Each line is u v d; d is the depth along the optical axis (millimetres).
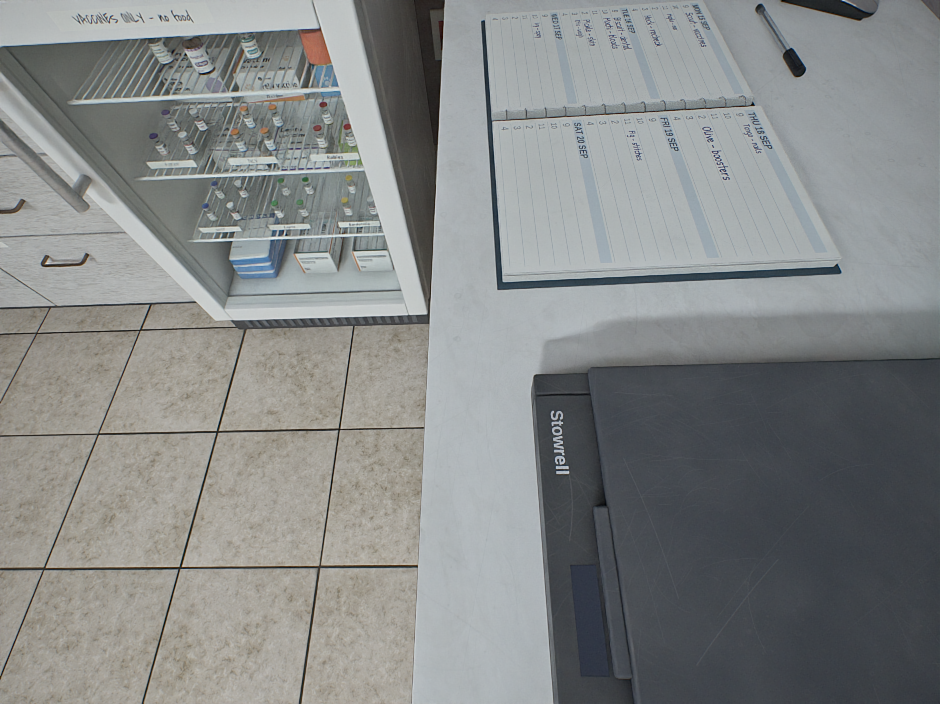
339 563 975
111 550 1010
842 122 454
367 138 704
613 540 244
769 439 264
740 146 425
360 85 631
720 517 245
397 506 1025
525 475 303
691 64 493
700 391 281
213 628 928
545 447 279
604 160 425
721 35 516
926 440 259
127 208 831
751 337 344
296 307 1115
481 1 603
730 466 258
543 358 344
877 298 355
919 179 412
